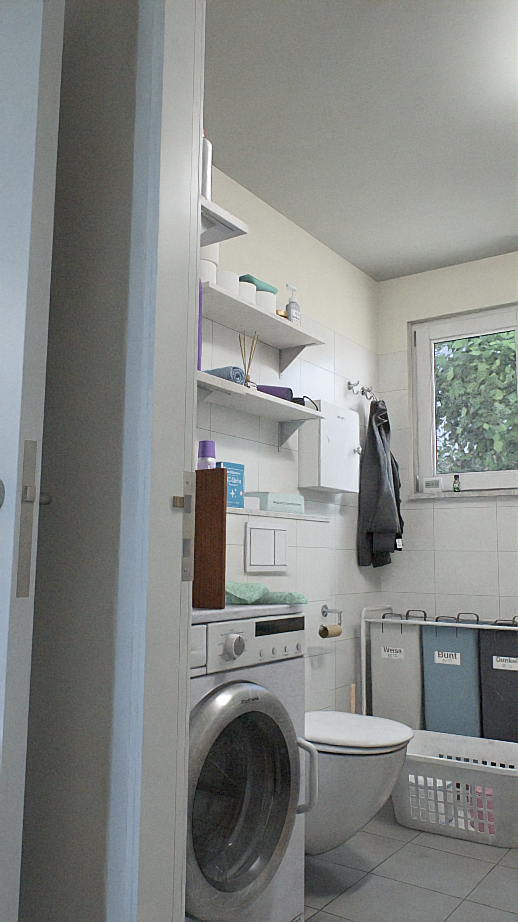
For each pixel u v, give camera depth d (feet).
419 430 11.884
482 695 9.767
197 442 8.248
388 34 6.612
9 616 3.426
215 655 4.941
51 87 3.840
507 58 6.911
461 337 11.701
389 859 7.743
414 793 8.857
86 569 4.037
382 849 8.007
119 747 3.695
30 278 3.655
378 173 9.001
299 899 5.602
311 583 8.999
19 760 3.403
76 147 4.521
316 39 6.686
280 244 10.022
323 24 6.497
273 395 8.712
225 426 8.699
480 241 10.892
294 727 5.706
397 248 11.171
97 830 3.767
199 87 4.429
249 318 8.537
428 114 7.795
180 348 4.057
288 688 5.673
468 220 10.222
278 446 9.611
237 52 6.870
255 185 9.325
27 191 3.738
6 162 3.935
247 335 9.205
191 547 4.074
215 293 7.738
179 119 4.186
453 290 11.742
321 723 7.402
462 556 11.148
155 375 3.874
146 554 3.742
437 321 12.003
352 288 11.745
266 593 5.639
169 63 4.146
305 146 8.427
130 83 4.301
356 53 6.865
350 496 11.188
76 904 3.791
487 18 6.403
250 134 8.200
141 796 3.585
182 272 4.116
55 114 3.845
